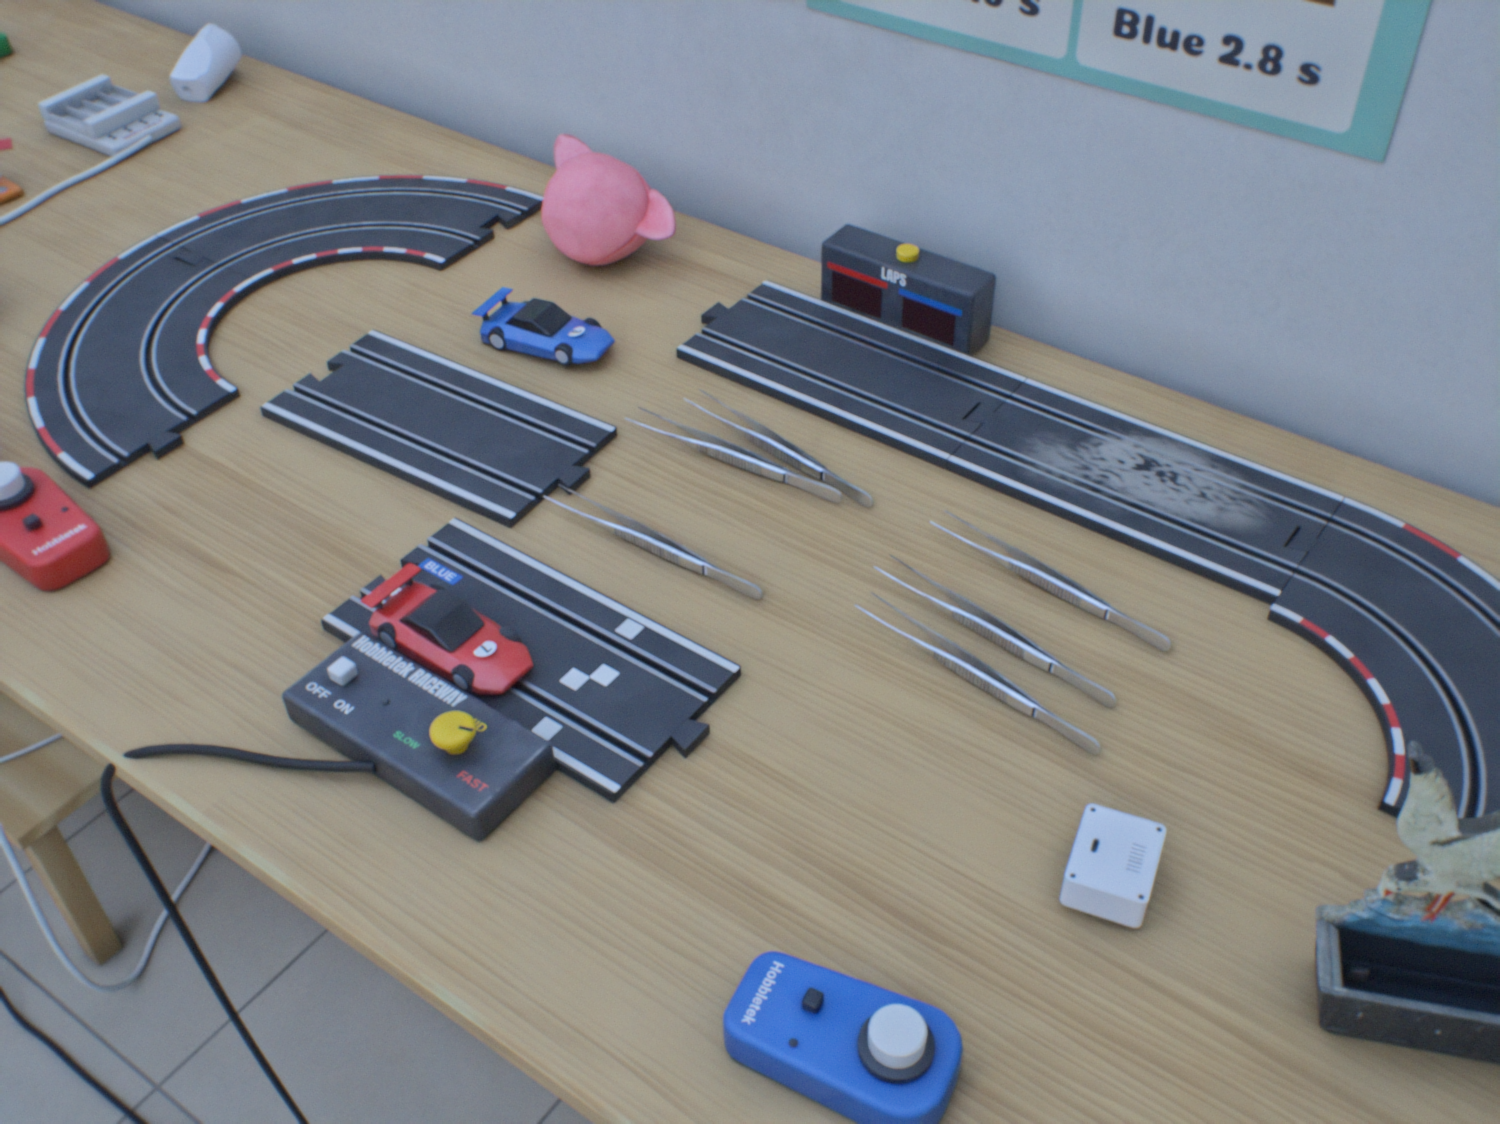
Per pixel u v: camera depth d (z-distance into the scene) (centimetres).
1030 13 97.1
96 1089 144.4
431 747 78.7
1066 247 106.0
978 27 100.0
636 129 125.0
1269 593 88.4
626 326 111.9
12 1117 142.9
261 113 139.1
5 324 113.7
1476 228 87.9
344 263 119.2
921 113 106.9
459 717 78.1
